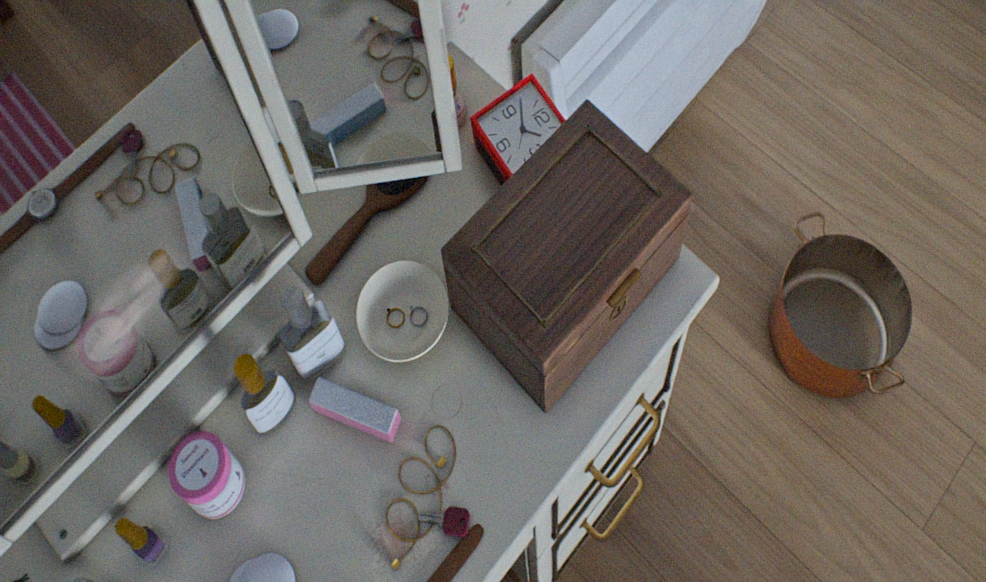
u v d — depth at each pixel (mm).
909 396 1683
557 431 910
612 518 1621
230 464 864
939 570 1551
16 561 887
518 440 908
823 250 1732
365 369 950
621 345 945
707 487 1634
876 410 1675
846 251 1724
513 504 881
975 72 1980
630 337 948
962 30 2030
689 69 1580
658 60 1453
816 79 1997
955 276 1779
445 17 1122
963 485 1609
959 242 1810
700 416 1690
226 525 889
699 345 1750
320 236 1022
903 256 1804
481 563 860
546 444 905
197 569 873
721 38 1631
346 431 923
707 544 1592
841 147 1920
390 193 1024
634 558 1589
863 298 1768
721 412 1691
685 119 1973
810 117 1956
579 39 1260
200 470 849
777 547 1583
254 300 974
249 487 904
